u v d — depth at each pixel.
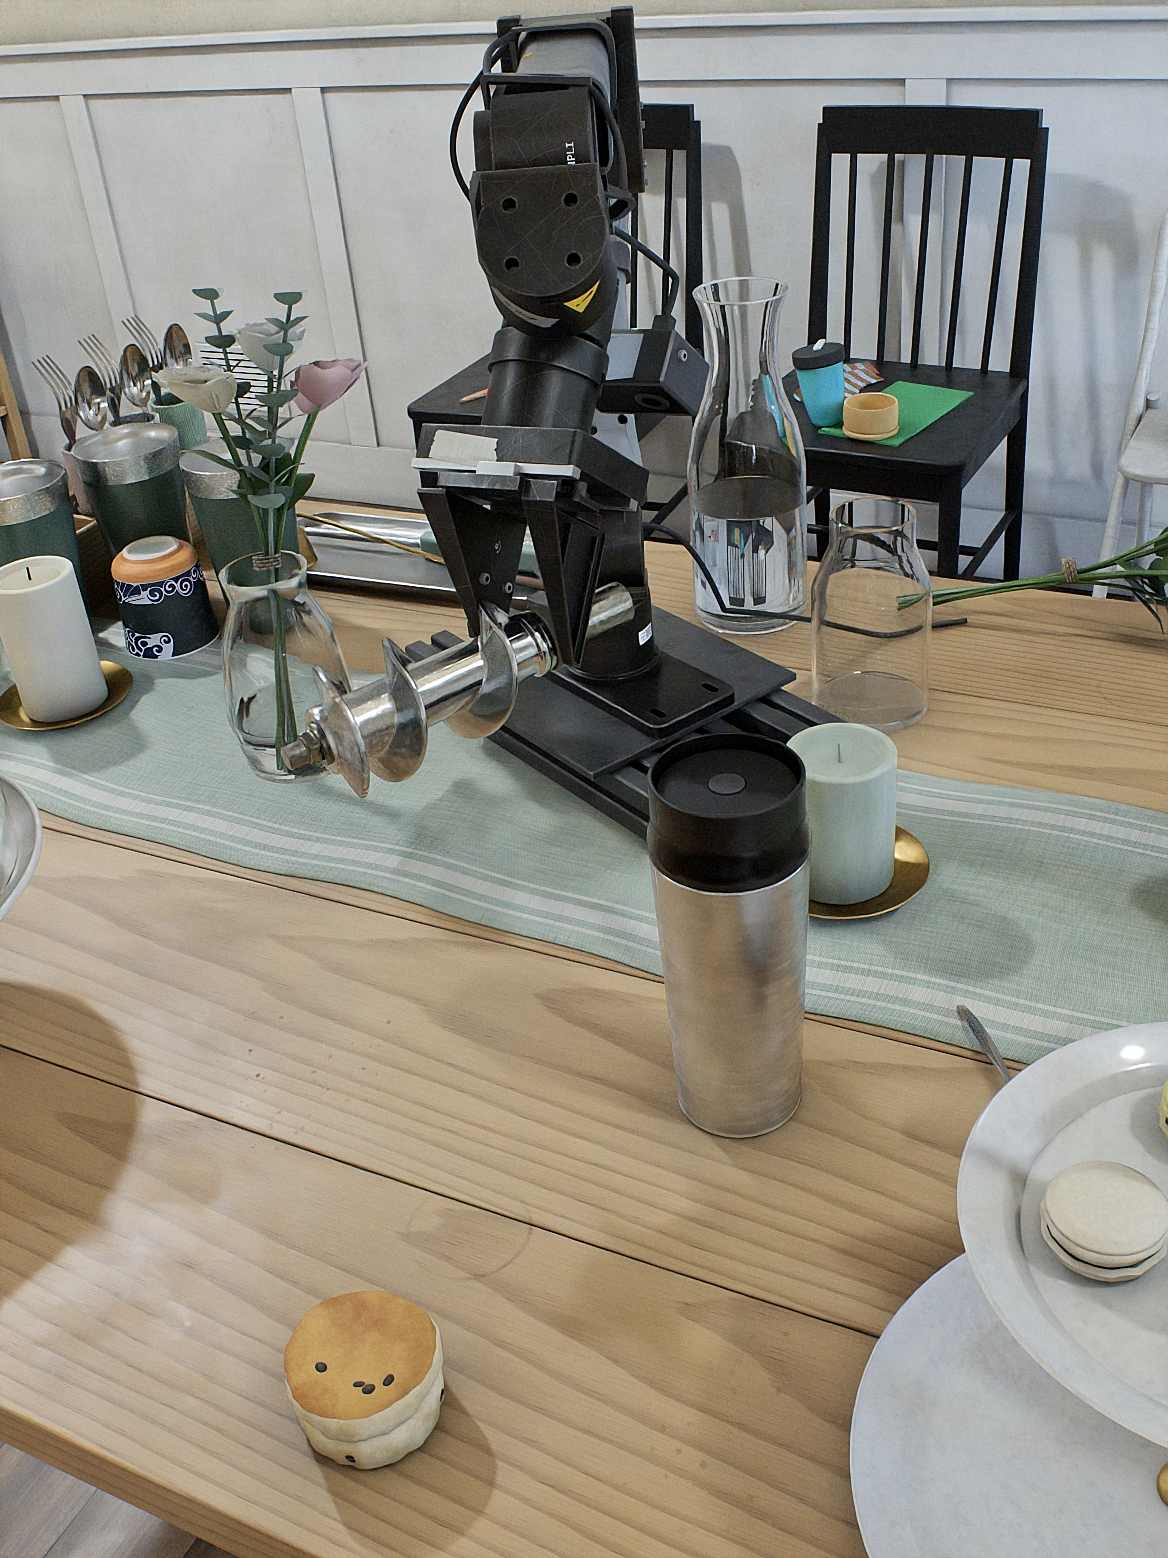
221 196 3.297
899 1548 0.583
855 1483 0.604
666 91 2.754
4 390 3.697
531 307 0.708
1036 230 2.475
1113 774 1.040
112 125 3.324
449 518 0.781
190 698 1.240
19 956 0.971
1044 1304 0.505
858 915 0.918
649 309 2.997
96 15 3.198
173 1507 0.656
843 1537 0.603
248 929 0.975
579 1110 0.817
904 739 1.100
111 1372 0.698
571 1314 0.706
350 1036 0.882
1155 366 2.630
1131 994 0.854
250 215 3.290
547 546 0.757
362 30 2.917
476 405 2.687
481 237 0.696
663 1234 0.742
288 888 1.010
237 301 3.427
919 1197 0.747
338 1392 0.630
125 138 3.327
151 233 3.433
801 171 2.724
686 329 2.850
